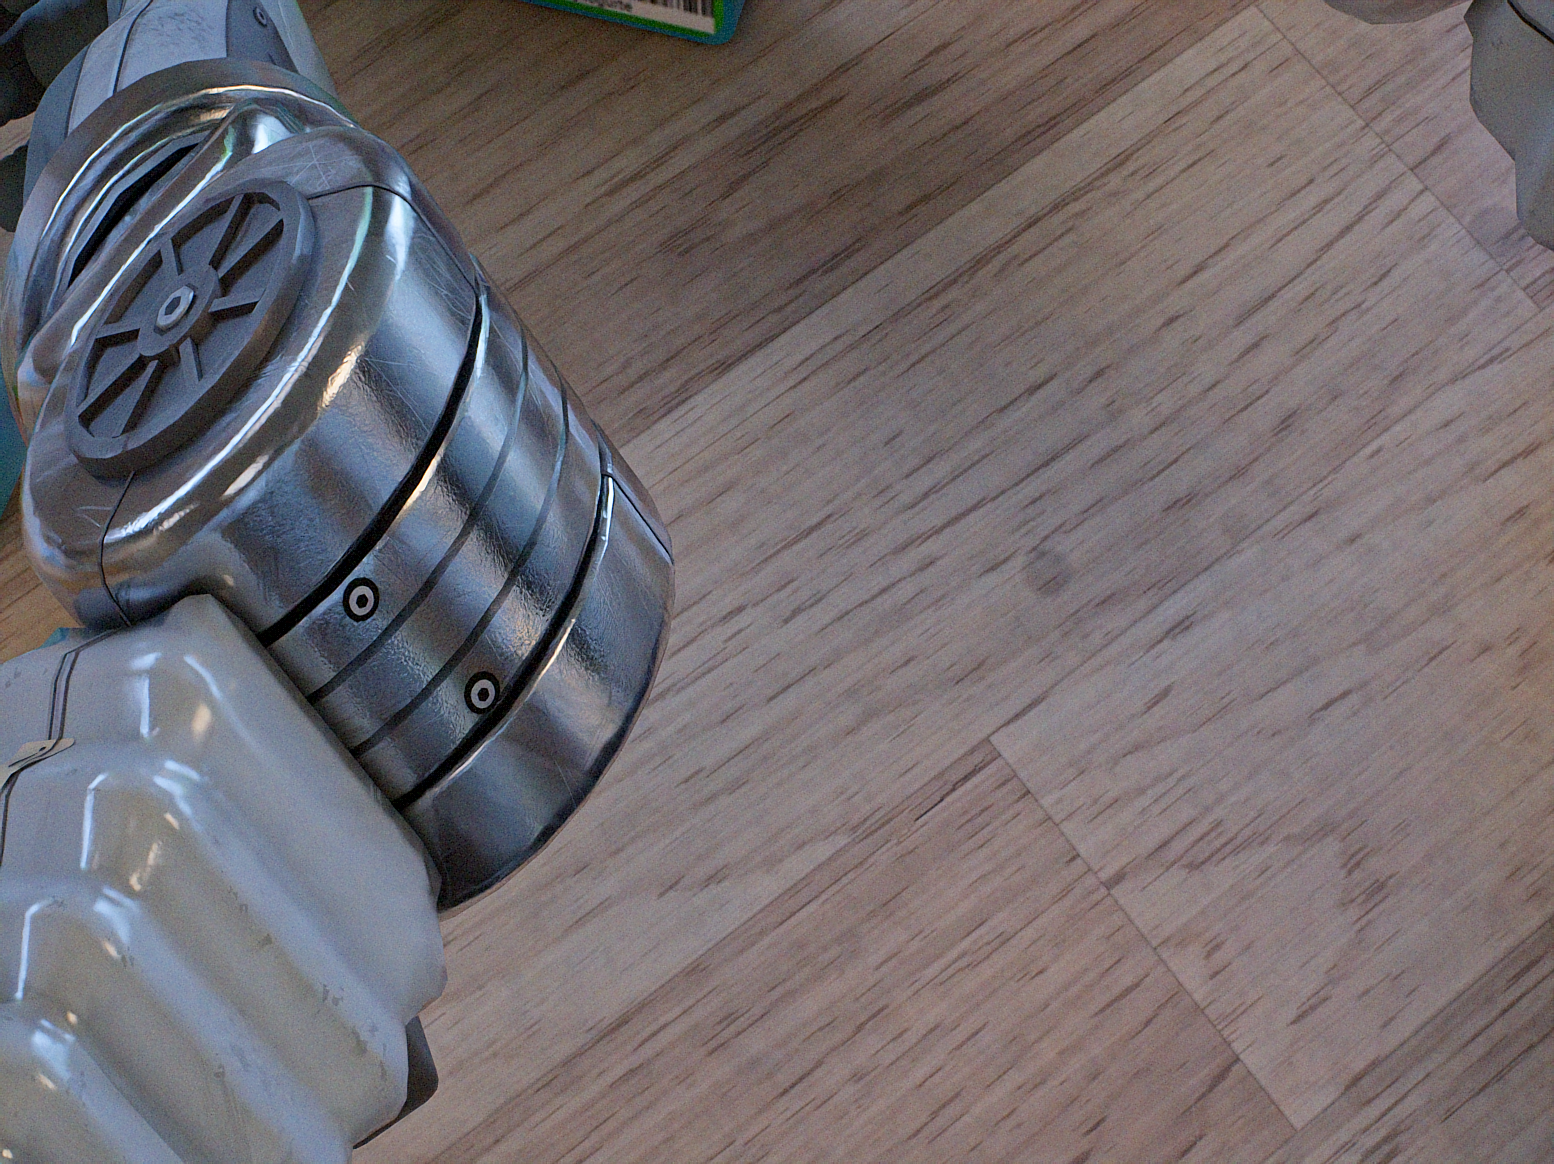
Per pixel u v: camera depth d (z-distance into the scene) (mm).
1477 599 762
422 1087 610
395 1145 707
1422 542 770
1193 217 814
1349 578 766
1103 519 775
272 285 508
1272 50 837
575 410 536
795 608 766
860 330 801
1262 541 771
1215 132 826
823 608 765
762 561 772
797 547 773
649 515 544
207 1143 483
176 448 506
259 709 497
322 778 504
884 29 843
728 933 728
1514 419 785
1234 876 731
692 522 777
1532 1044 711
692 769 747
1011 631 761
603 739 528
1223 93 831
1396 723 748
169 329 518
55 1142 465
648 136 829
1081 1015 717
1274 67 835
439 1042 718
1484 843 734
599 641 527
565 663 523
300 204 518
